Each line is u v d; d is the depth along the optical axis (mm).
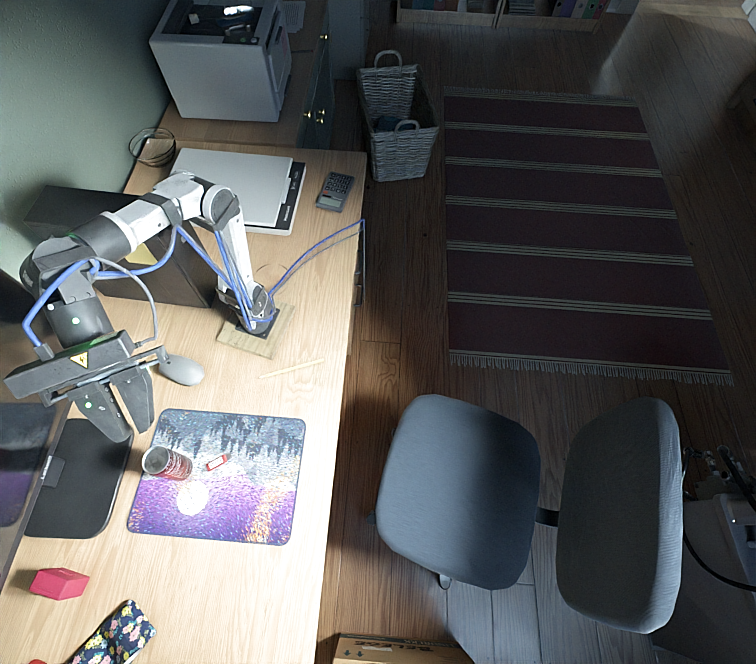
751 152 2413
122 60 1222
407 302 1924
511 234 2106
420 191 2245
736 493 1176
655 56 2842
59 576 726
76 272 463
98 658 719
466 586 1412
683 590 1213
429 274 1997
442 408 1181
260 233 1161
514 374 1767
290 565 793
